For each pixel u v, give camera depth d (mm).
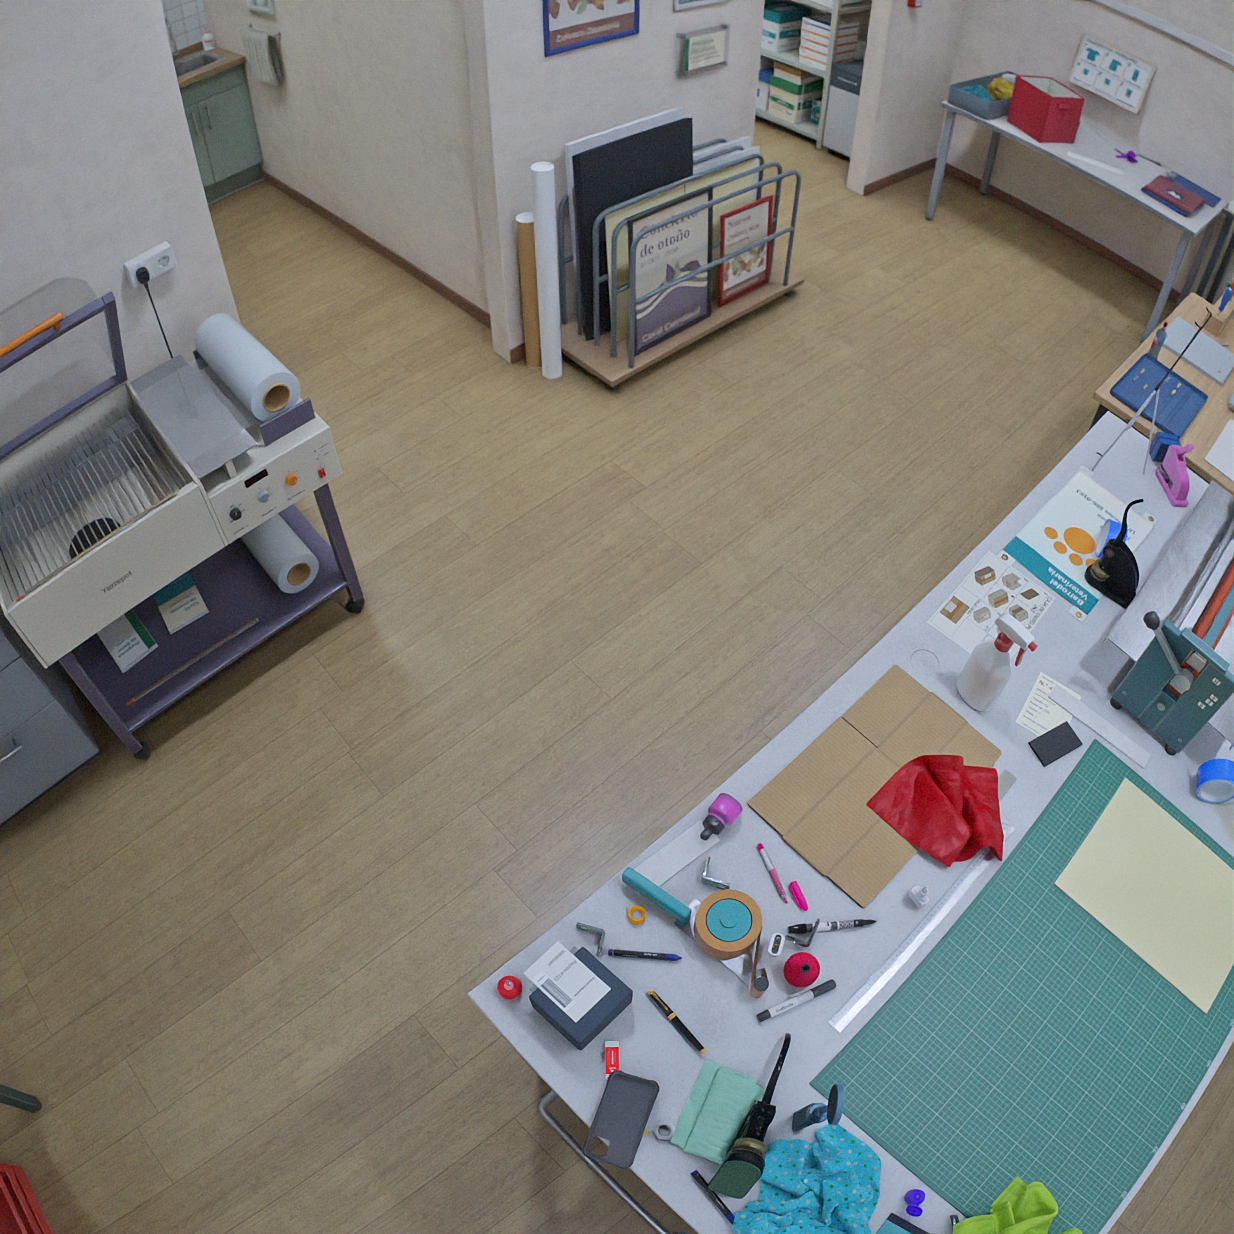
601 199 3272
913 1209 1132
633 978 1411
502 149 2991
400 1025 2172
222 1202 1829
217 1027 2131
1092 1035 1302
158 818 2504
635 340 3580
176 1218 1781
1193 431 2406
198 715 2728
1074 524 2016
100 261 2209
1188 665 1540
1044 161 4477
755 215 3666
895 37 4006
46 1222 1694
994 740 1671
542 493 3298
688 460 3403
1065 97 3611
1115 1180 1132
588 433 3491
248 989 2206
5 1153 1805
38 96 1740
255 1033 2131
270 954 2272
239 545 2926
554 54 2824
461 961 2287
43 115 1788
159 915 2317
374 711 2751
